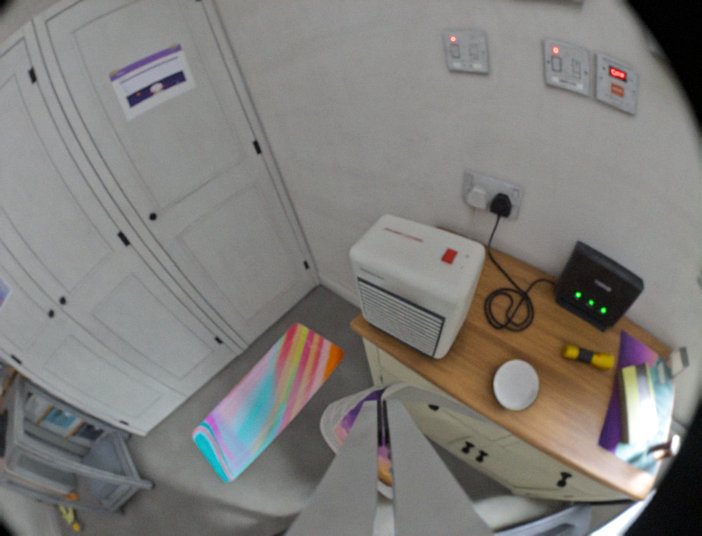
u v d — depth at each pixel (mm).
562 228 360
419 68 396
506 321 412
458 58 313
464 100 378
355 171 788
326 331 1445
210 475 934
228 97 842
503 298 448
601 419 177
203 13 569
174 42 578
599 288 275
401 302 352
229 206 1072
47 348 621
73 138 502
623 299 222
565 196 319
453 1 226
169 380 1171
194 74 703
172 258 976
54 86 349
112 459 831
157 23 487
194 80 716
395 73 445
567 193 312
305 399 1172
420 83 422
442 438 708
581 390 242
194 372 1279
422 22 304
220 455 1014
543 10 120
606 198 235
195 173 903
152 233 874
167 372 1142
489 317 433
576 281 324
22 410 418
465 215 573
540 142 306
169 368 1149
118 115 590
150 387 1093
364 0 332
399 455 61
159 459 1014
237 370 1397
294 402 1173
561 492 227
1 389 456
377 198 798
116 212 733
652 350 161
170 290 1027
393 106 518
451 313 292
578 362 280
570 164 275
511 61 245
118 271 817
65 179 540
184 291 1079
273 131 963
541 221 399
